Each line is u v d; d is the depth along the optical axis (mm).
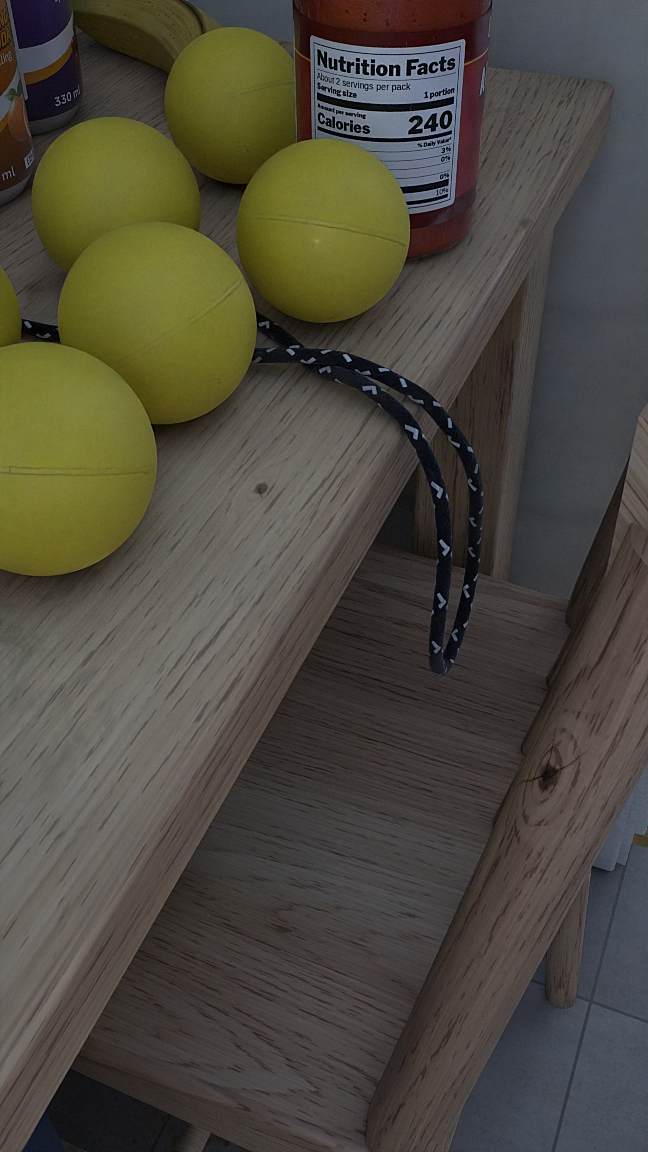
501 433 711
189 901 580
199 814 296
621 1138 928
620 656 250
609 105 625
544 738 285
